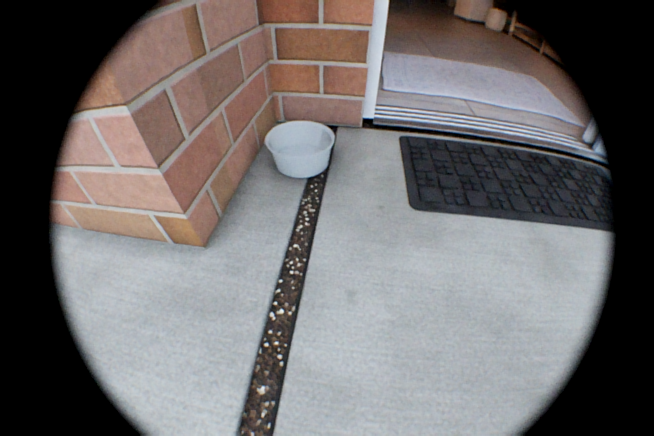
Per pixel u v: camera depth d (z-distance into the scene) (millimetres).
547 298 375
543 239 459
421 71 1100
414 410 280
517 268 415
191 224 382
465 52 1486
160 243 437
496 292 385
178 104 315
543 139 736
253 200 515
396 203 516
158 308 356
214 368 307
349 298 377
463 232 467
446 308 368
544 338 331
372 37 595
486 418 268
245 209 497
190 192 371
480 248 443
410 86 947
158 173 303
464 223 483
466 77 1087
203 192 406
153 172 302
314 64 607
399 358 321
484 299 377
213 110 403
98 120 246
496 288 389
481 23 2973
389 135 698
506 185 553
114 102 228
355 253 431
